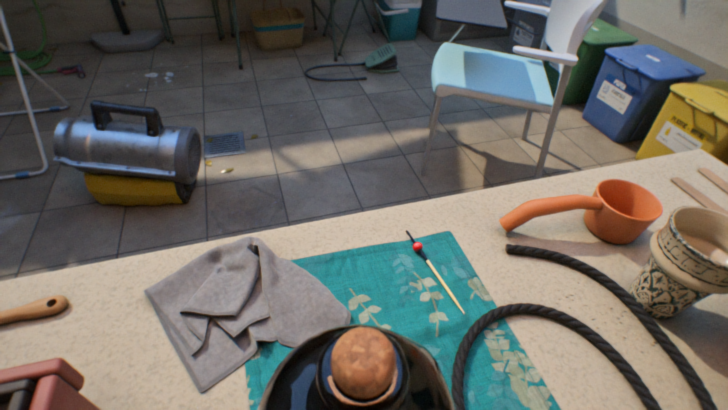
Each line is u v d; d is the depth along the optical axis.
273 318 0.380
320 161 1.956
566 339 0.387
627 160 2.086
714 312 0.418
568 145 2.163
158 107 2.251
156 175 1.543
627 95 2.059
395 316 0.396
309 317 0.383
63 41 2.820
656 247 0.373
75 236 1.539
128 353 0.357
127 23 2.864
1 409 0.242
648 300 0.401
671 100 1.840
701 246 0.391
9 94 2.281
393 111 2.339
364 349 0.147
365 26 3.334
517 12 2.725
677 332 0.399
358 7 3.286
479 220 0.502
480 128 2.247
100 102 1.419
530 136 2.211
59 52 2.709
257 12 2.880
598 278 0.435
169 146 1.491
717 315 0.416
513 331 0.391
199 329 0.369
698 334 0.398
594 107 2.276
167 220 1.622
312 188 1.807
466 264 0.448
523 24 2.696
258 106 2.309
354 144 2.075
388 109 2.353
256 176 1.850
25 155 1.885
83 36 2.836
